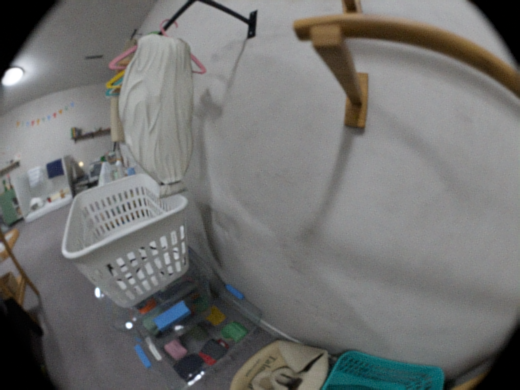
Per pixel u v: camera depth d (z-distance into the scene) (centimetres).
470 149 11.3
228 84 38.3
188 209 74.9
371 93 20.7
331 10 16.4
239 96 37.5
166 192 35.2
